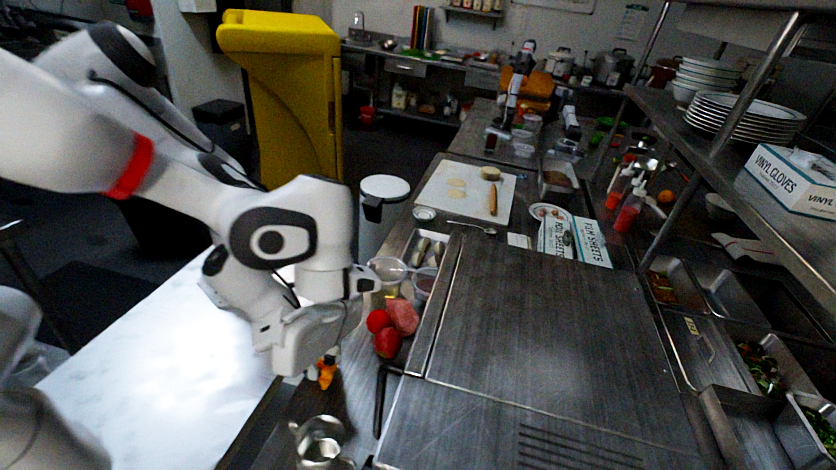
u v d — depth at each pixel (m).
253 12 2.636
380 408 0.620
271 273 0.759
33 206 2.693
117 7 2.622
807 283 0.555
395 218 2.297
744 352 1.115
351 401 0.806
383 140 4.556
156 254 2.433
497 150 2.265
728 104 1.120
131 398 0.812
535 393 0.512
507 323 0.612
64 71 0.570
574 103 2.402
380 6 4.697
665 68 3.965
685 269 1.368
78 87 0.574
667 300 1.319
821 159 0.806
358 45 4.712
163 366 0.881
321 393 0.812
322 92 2.484
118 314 2.016
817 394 0.967
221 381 0.868
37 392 0.572
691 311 1.173
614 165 2.298
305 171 2.783
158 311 1.009
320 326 0.571
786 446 0.806
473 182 1.735
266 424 1.324
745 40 1.010
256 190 0.569
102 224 2.622
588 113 4.807
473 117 2.763
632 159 1.683
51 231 2.499
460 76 4.925
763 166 0.825
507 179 1.808
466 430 0.458
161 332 0.956
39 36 2.844
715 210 1.697
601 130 2.891
